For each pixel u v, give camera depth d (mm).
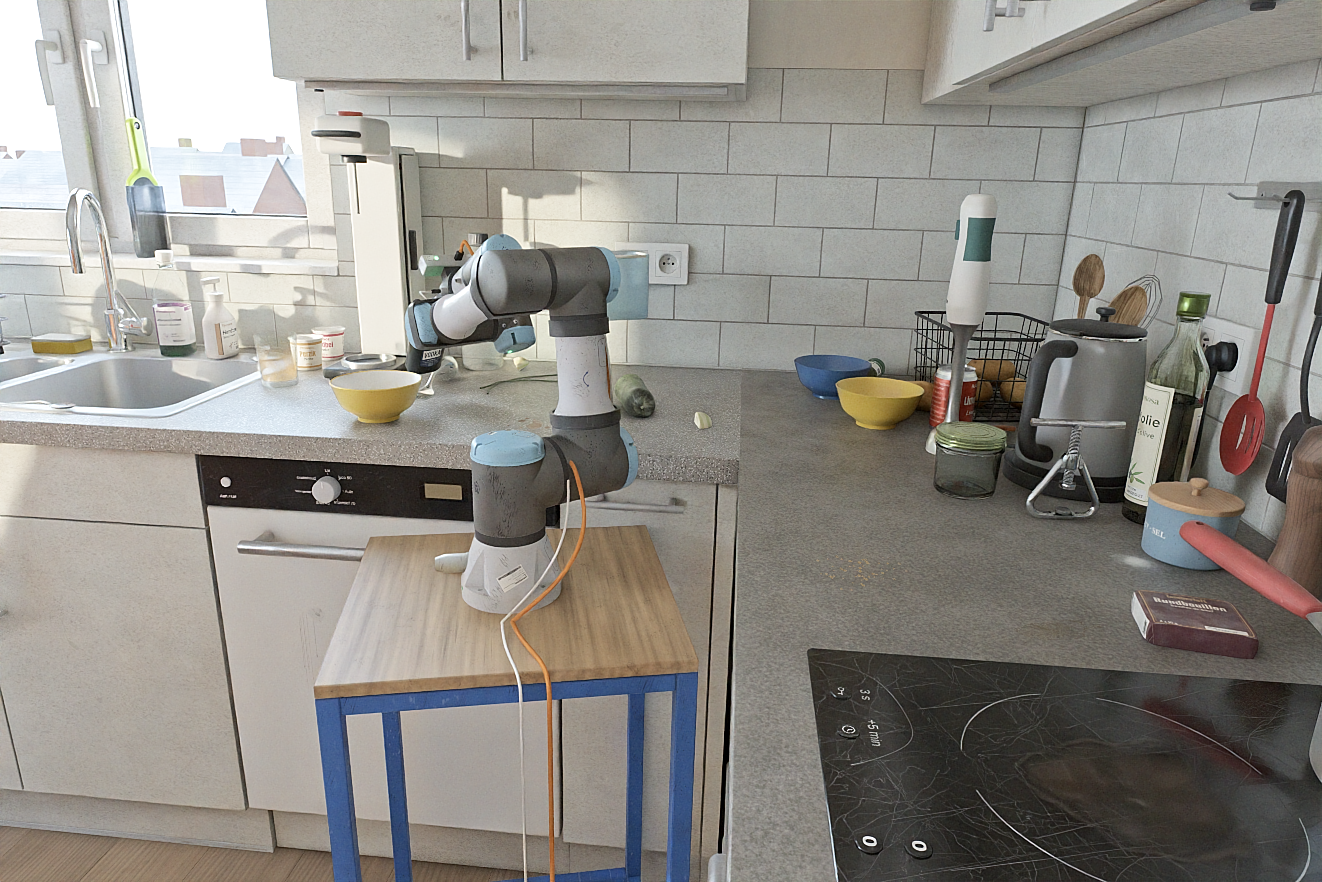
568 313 1068
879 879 504
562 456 1074
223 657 1508
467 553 1091
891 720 653
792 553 949
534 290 1020
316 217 1953
